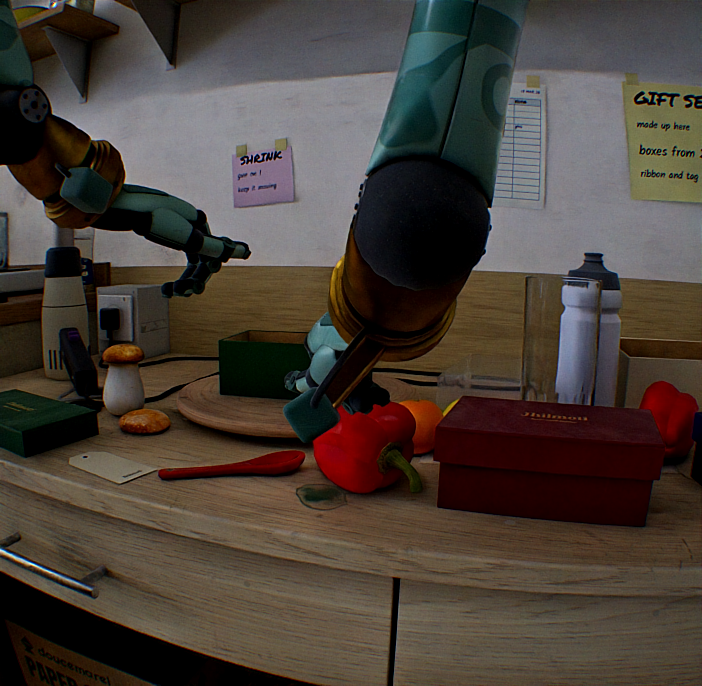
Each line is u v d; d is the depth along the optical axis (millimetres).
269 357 685
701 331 845
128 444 589
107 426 647
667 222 842
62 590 524
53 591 529
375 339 288
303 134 1013
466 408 494
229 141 1059
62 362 860
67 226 358
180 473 503
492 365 964
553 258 911
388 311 270
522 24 216
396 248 223
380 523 428
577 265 900
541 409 487
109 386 674
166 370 977
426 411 571
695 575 323
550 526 411
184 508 443
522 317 939
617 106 841
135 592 486
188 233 407
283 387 687
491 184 230
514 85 887
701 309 840
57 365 859
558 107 873
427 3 211
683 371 617
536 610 373
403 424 473
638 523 394
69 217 349
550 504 420
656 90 812
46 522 513
